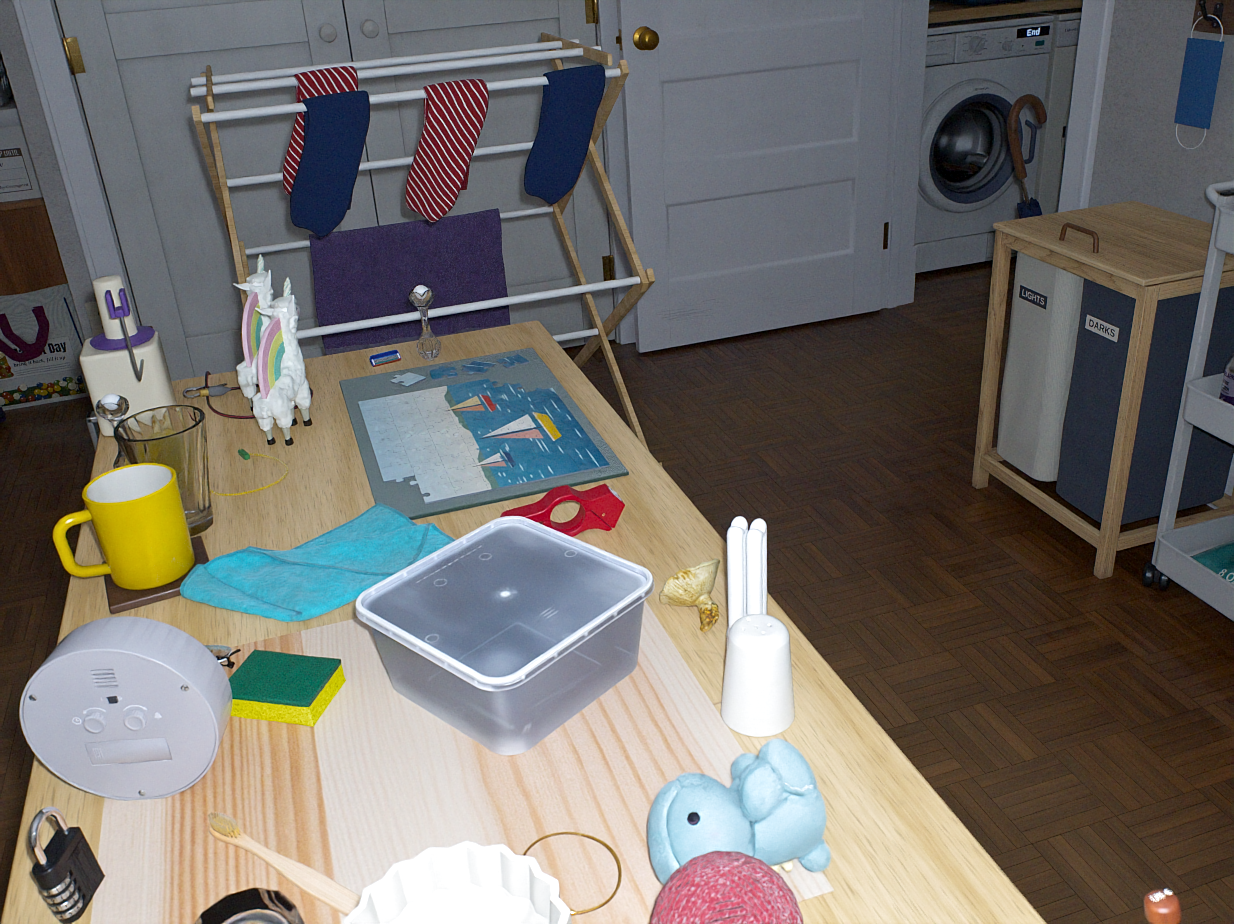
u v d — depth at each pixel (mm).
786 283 3593
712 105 3281
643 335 3508
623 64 1771
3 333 3335
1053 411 2381
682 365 3449
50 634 2336
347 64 1890
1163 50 2412
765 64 3270
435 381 1476
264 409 1299
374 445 1306
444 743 842
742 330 3613
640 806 772
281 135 3086
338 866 740
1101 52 2557
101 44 2851
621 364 3486
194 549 1111
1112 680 2002
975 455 2626
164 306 3164
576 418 1345
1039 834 1693
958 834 735
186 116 2992
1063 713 1932
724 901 601
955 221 4012
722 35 3194
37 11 2762
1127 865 1631
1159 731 1878
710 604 956
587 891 709
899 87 3468
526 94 3251
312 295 3294
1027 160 3911
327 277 2213
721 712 850
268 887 727
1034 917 673
